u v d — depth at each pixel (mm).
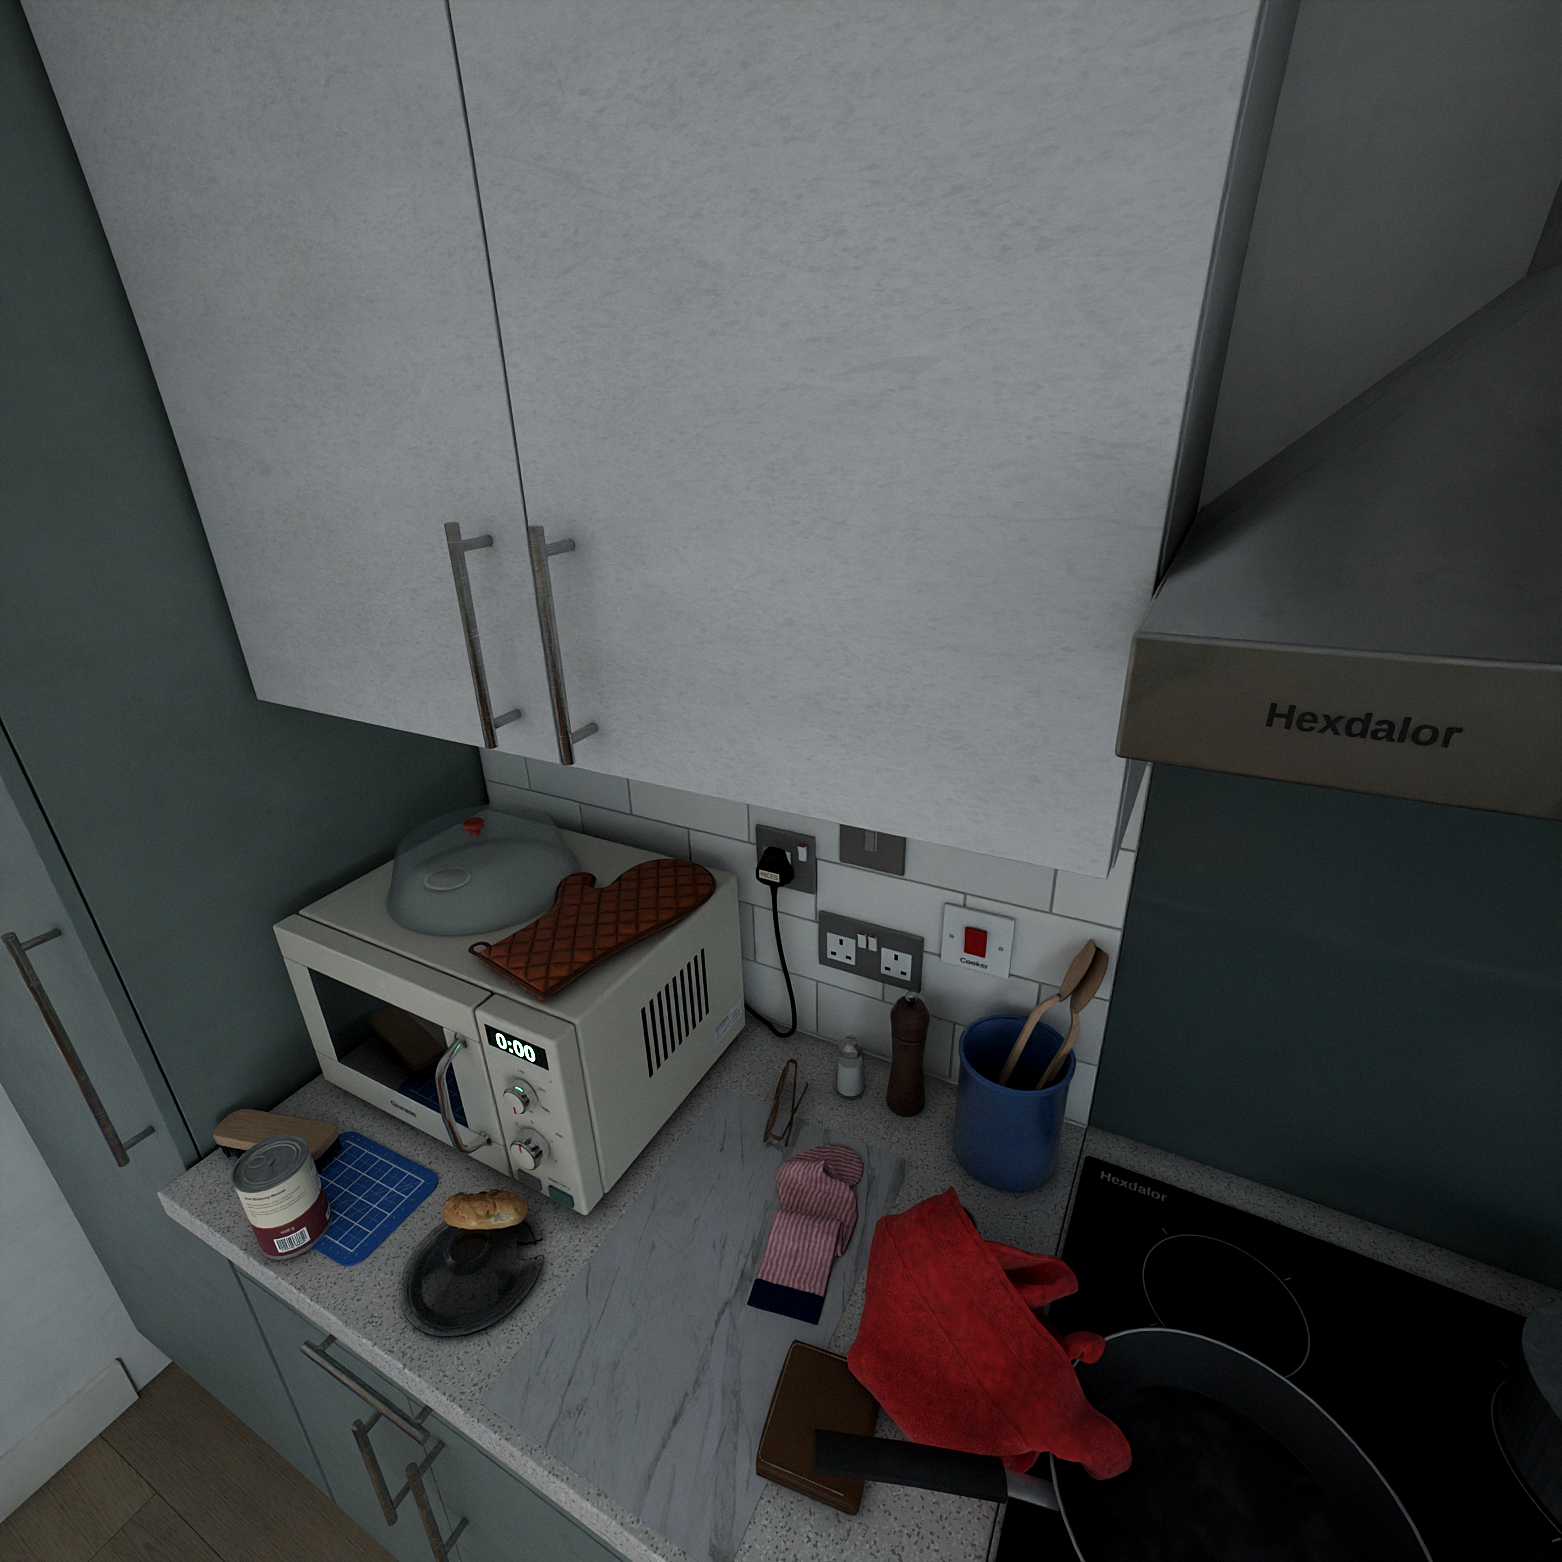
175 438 882
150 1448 1583
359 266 674
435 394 687
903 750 605
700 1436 746
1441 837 743
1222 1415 742
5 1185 1410
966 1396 728
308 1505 1486
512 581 726
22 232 770
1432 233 610
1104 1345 740
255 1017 1089
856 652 592
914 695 584
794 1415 743
